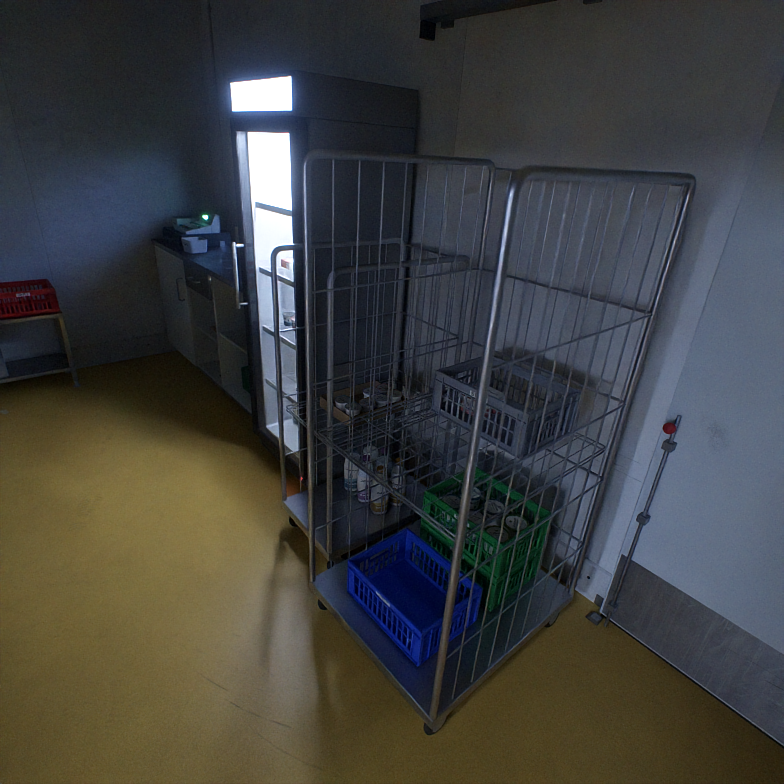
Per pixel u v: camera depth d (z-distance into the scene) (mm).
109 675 1753
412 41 2229
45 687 1703
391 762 1558
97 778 1474
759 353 1431
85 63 3339
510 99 1930
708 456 1605
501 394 1831
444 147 2234
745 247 1396
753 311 1418
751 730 1716
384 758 1567
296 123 1912
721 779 1572
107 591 2070
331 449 1774
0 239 3397
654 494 1777
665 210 1606
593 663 1907
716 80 1425
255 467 2915
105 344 4046
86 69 3353
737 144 1423
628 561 1895
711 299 1491
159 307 4223
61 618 1944
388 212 2342
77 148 3478
